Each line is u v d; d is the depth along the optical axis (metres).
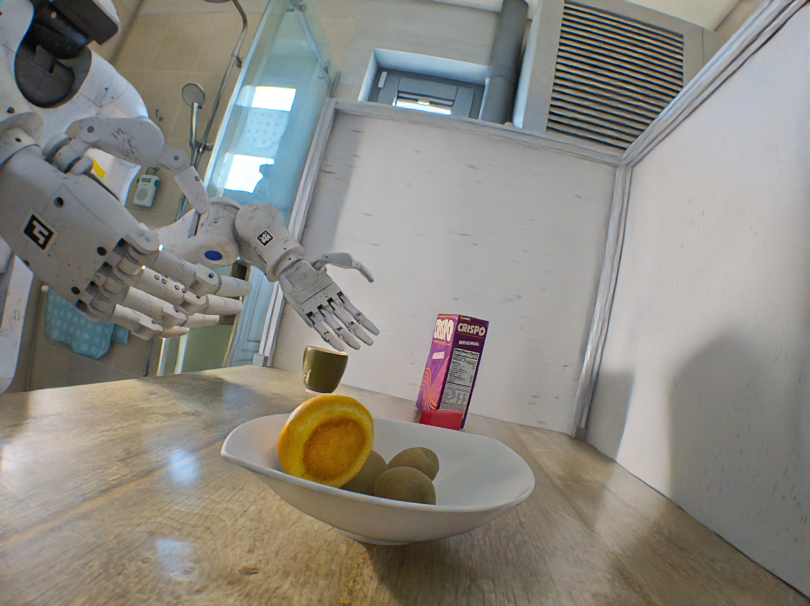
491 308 1.069
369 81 1.758
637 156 0.956
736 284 0.523
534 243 1.063
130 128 0.212
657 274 0.792
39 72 0.445
